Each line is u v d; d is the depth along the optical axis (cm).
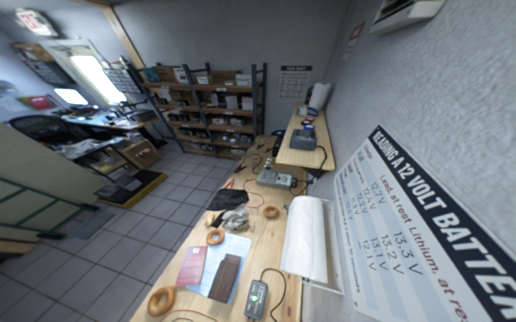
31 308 110.2
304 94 181.9
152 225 164.3
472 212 14.4
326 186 60.7
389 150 28.0
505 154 13.3
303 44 143.9
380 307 21.3
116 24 168.9
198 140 243.4
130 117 208.7
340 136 59.4
